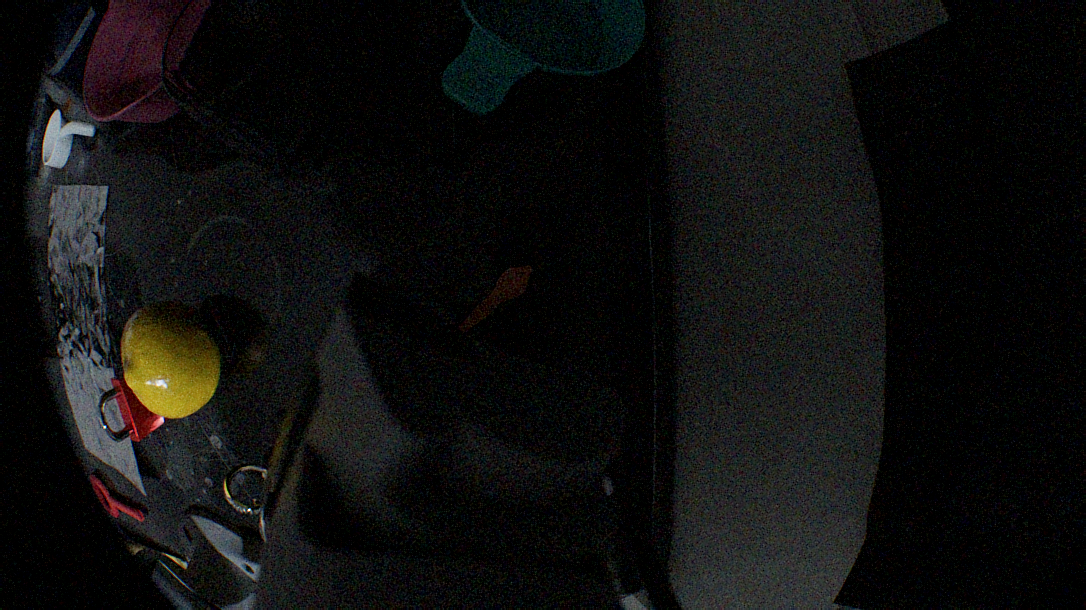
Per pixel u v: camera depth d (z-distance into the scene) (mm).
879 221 124
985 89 58
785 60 168
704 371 211
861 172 133
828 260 146
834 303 141
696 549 187
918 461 73
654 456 213
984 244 67
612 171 264
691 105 235
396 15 190
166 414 50
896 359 91
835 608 82
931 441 72
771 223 177
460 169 208
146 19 65
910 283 90
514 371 75
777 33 171
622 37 229
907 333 89
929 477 65
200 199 118
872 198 128
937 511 54
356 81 179
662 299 233
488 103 160
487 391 57
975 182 72
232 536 66
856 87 105
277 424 124
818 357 144
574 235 241
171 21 90
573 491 54
